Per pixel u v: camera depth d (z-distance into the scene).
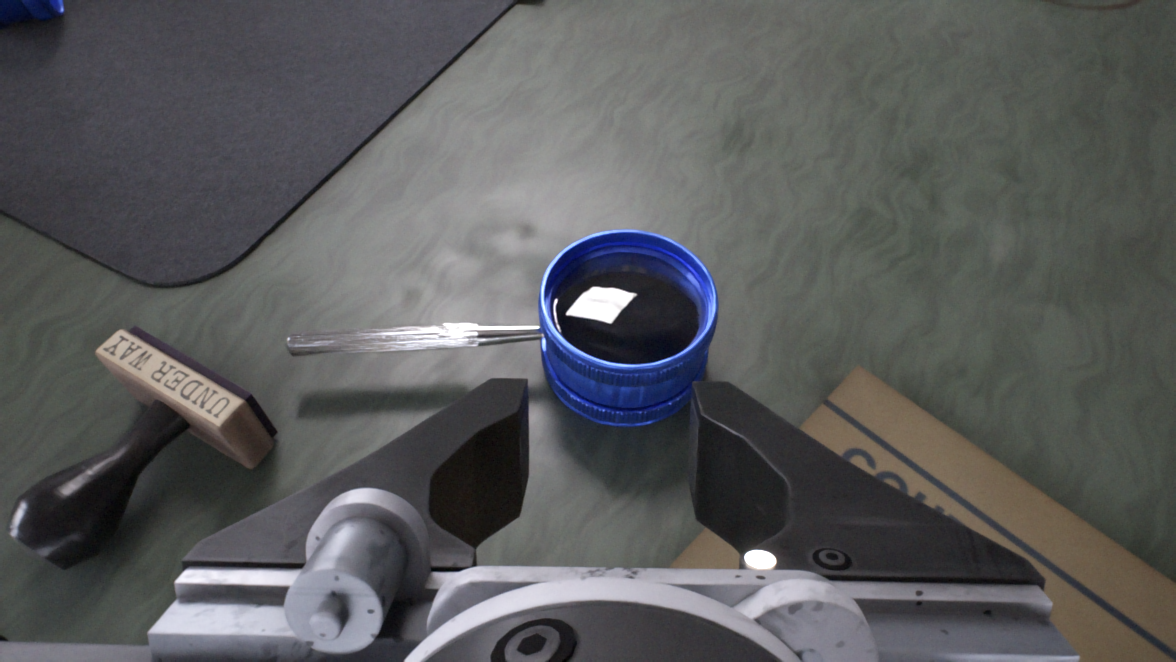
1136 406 0.280
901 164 0.354
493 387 0.181
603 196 0.339
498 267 0.314
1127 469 0.265
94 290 0.304
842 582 0.110
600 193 0.340
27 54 0.389
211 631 0.102
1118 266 0.319
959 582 0.110
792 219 0.332
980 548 0.117
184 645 0.102
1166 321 0.303
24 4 0.379
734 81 0.388
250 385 0.279
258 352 0.288
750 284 0.311
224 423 0.236
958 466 0.258
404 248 0.319
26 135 0.353
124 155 0.346
